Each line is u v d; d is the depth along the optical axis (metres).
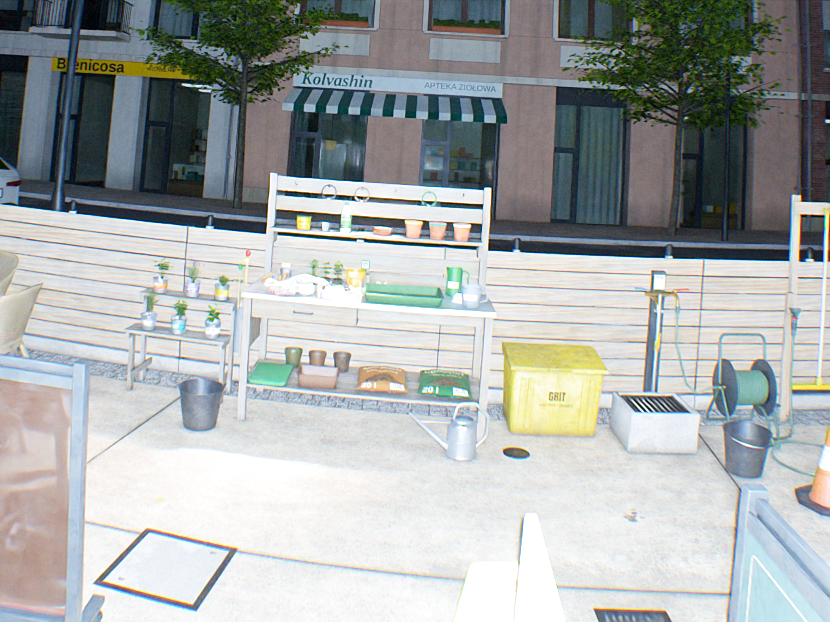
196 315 4.893
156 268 4.961
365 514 3.005
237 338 4.290
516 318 4.723
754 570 1.258
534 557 1.032
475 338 4.552
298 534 2.783
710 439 3.965
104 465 3.237
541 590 0.943
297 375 4.143
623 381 4.601
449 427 3.764
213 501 3.008
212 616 2.165
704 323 4.608
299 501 3.089
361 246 4.874
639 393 4.205
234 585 2.363
